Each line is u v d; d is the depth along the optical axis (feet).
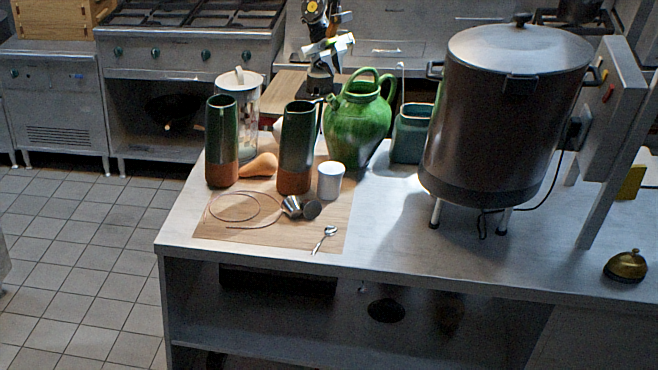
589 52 4.479
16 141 12.619
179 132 12.471
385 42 9.687
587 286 4.877
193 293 7.184
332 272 5.389
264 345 6.506
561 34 4.604
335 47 6.086
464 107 4.727
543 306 5.275
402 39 9.596
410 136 6.129
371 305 6.731
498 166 4.850
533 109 4.522
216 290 7.185
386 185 6.105
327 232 5.635
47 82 11.483
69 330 9.510
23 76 11.550
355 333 6.514
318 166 5.913
